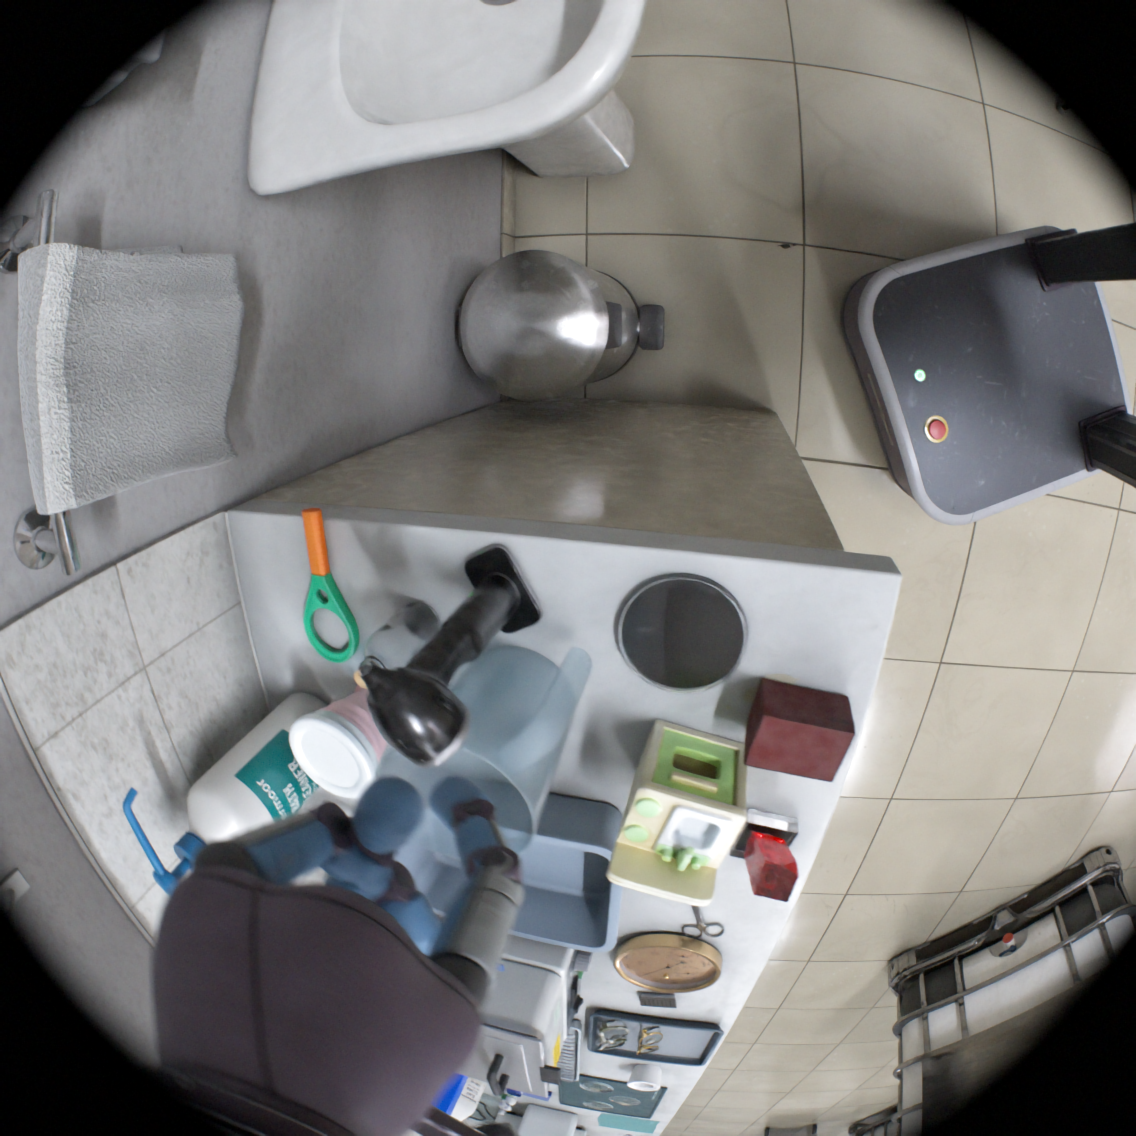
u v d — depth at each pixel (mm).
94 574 380
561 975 528
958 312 808
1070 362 763
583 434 870
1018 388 818
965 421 872
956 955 1484
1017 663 1227
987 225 905
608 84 377
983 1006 1204
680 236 1112
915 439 911
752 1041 2130
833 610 421
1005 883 1469
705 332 1176
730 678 462
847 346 1041
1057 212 823
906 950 1680
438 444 805
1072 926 1169
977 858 1460
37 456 262
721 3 853
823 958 1776
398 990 97
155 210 365
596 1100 916
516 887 167
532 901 590
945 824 1444
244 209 476
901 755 1402
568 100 373
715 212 1074
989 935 1455
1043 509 1087
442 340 974
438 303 938
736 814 395
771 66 900
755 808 503
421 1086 87
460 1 448
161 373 356
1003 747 1312
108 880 358
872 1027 1932
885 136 899
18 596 304
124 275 295
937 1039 1224
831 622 425
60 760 330
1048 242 646
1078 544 1081
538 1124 966
